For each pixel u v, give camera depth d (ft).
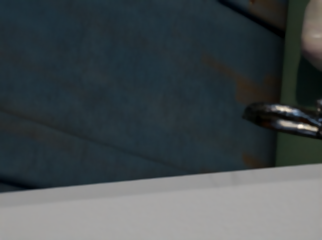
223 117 2.191
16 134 1.681
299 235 0.236
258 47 2.339
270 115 1.685
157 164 1.964
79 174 1.786
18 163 1.676
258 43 2.341
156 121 2.007
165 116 2.032
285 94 2.315
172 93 2.060
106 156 1.847
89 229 0.249
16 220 0.258
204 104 2.142
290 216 0.246
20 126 1.691
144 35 2.014
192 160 2.083
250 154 2.253
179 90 2.080
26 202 0.270
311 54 2.074
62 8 1.839
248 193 0.261
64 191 0.278
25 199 0.273
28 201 0.271
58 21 1.826
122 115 1.929
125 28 1.971
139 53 1.994
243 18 2.305
